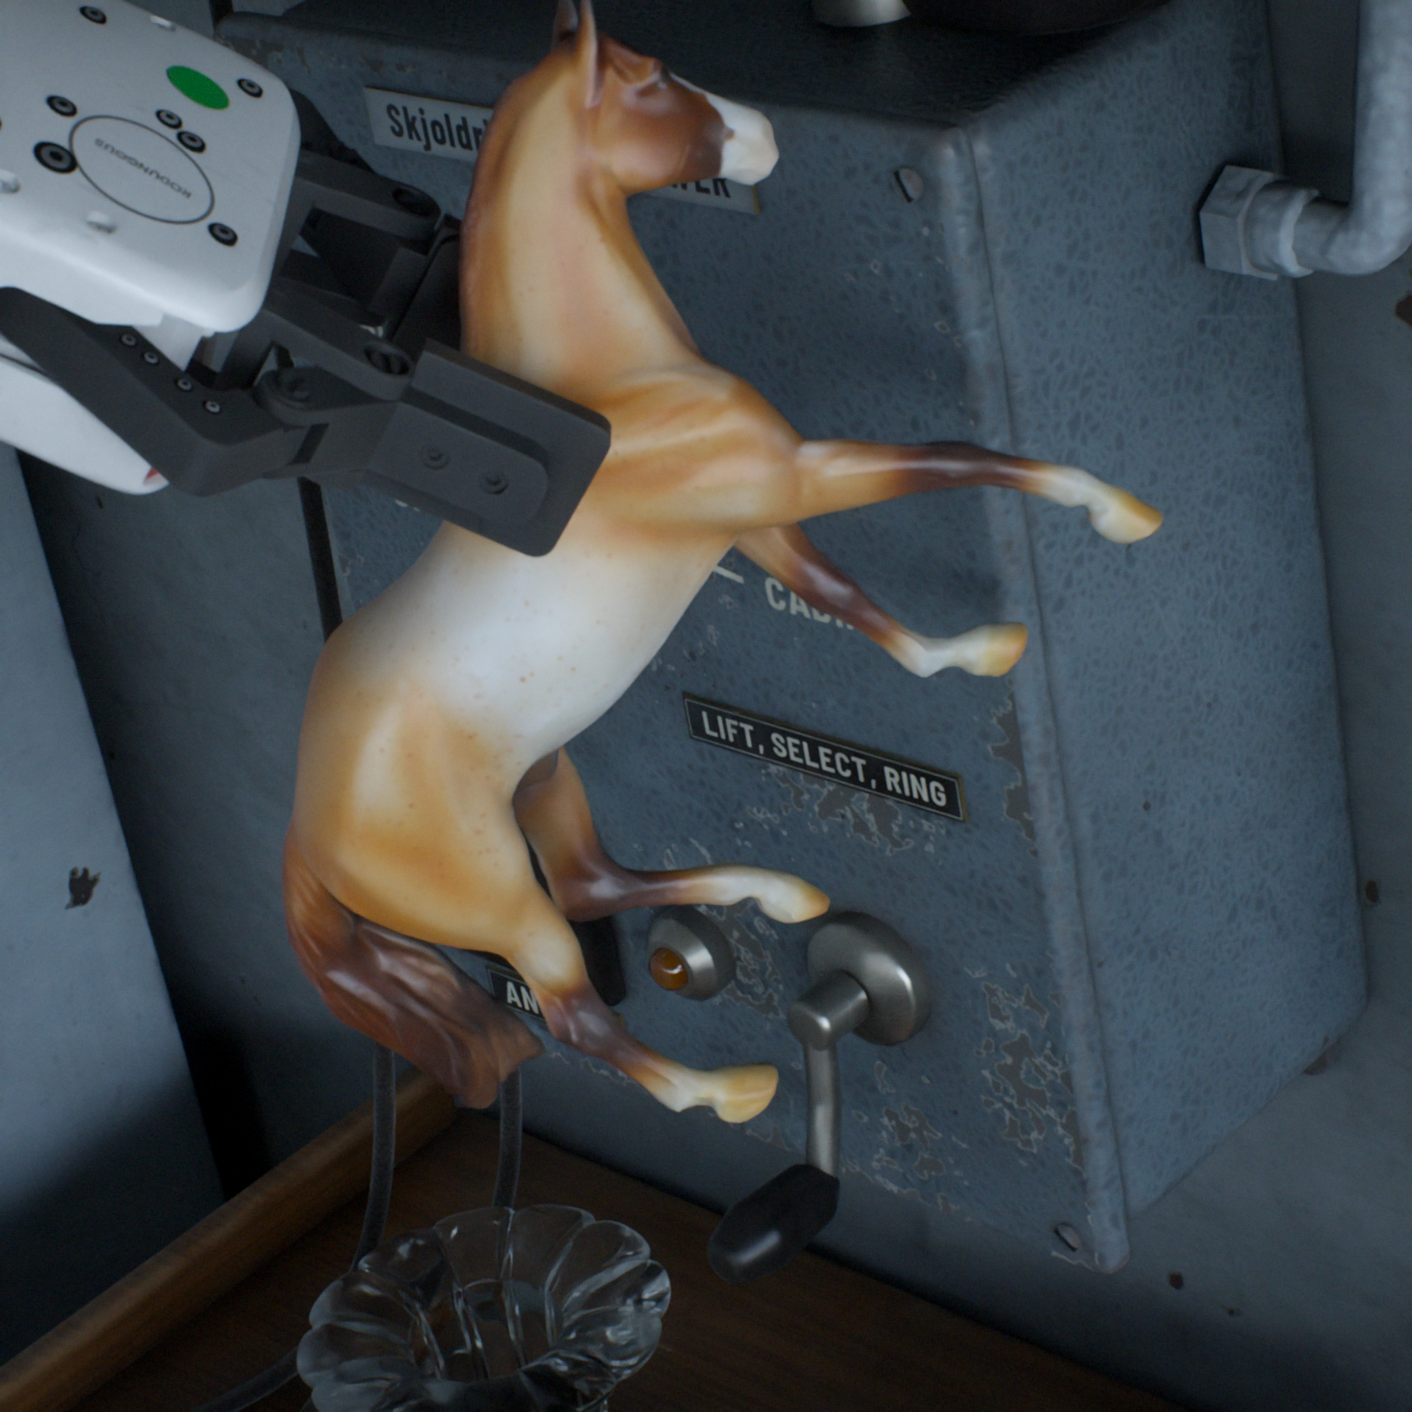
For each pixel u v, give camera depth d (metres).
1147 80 0.826
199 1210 1.393
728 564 0.884
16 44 0.713
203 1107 1.442
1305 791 0.933
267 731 1.288
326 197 0.753
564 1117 1.273
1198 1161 0.935
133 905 1.339
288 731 1.279
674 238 0.845
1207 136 0.846
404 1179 1.270
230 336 1.196
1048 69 0.810
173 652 1.306
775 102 0.810
